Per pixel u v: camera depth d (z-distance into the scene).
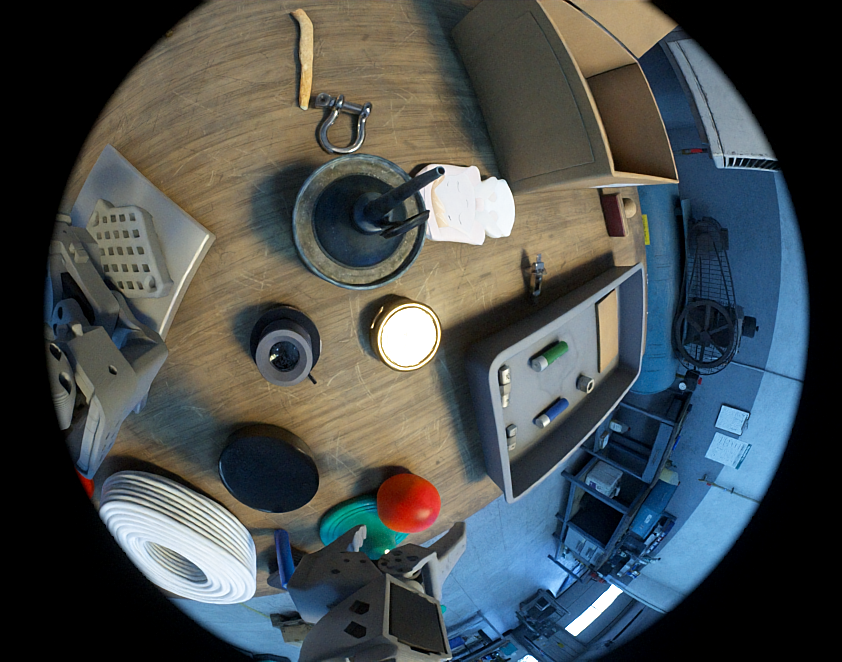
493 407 0.196
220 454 0.138
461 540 0.131
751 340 0.821
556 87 0.134
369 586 0.069
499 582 2.320
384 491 0.195
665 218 0.932
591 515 2.188
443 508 0.262
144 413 0.118
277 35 0.113
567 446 0.284
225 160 0.129
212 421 0.148
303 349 0.138
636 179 0.172
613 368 0.380
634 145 0.275
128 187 0.083
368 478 0.213
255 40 0.106
